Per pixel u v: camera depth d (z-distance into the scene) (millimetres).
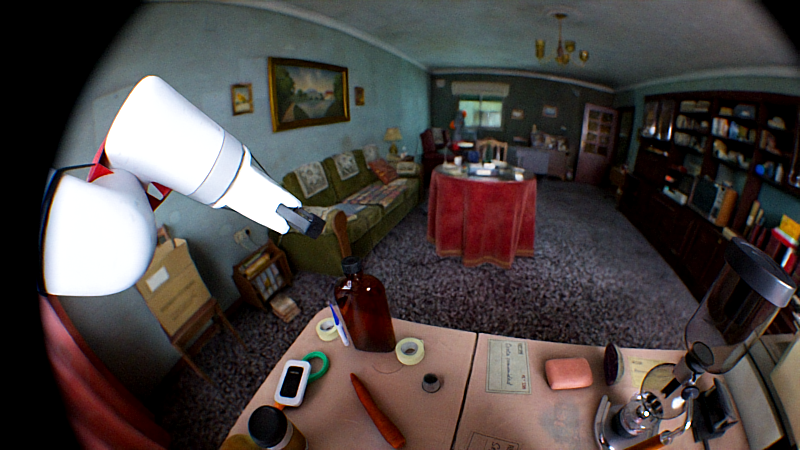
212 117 941
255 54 1018
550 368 406
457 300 1722
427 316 1585
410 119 4342
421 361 452
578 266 2111
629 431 270
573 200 3917
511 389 398
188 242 1020
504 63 3796
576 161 5300
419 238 2513
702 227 1563
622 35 1420
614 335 1396
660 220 2355
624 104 3645
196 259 1103
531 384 405
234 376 1024
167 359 818
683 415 283
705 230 1518
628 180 3359
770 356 191
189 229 1014
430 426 341
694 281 1688
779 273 87
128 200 53
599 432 297
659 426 283
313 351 453
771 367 181
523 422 343
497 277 1957
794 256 514
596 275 1990
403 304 1677
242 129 1243
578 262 2171
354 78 2373
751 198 1014
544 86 4459
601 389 378
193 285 829
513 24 1907
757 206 968
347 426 328
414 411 363
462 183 1723
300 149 1952
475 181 1681
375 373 423
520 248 2178
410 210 2990
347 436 312
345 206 2117
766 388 175
